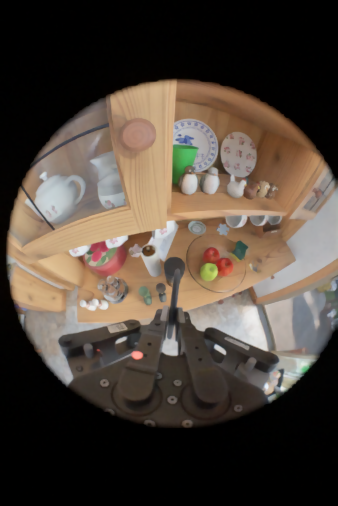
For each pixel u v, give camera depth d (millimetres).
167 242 515
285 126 79
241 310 1160
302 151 121
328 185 140
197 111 171
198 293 428
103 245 410
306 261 529
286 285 740
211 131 228
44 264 194
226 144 268
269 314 1030
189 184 221
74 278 345
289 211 276
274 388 302
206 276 408
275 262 526
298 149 130
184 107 157
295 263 639
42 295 619
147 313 375
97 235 171
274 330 909
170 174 140
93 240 177
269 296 945
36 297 522
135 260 482
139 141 59
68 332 795
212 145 269
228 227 628
